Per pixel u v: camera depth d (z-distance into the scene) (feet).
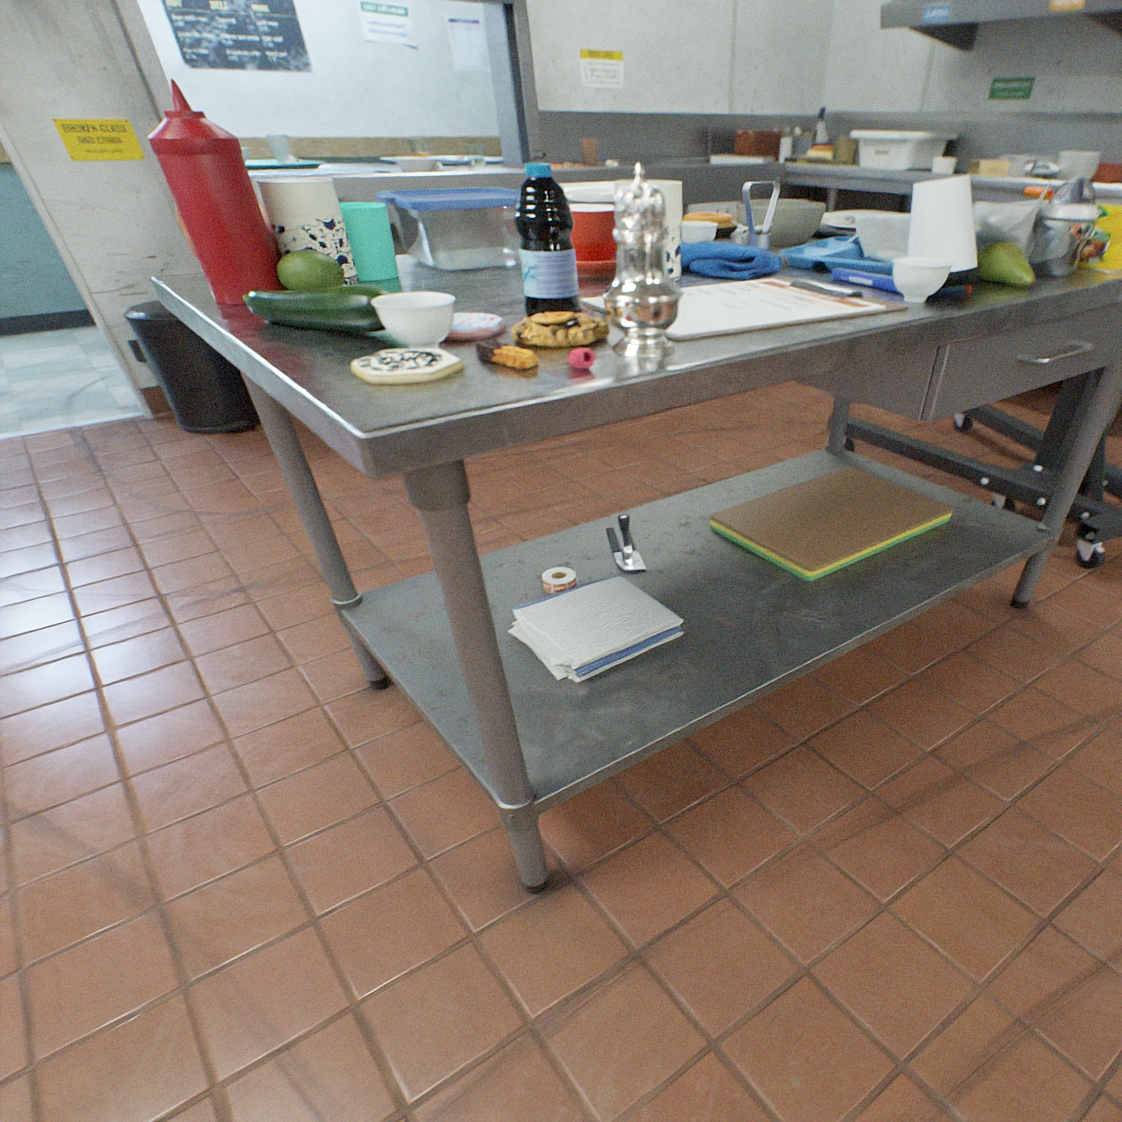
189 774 4.255
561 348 2.287
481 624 2.415
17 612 5.602
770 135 11.546
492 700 2.648
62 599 5.755
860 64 11.787
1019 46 10.011
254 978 3.261
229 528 6.762
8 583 5.943
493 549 6.486
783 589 4.610
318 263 2.738
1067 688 4.985
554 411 1.946
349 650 5.247
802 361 2.422
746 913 3.555
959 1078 2.951
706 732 4.590
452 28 13.796
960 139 11.041
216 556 6.335
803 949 3.402
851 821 4.020
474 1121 2.807
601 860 3.799
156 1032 3.065
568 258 2.434
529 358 2.086
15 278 12.065
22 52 6.948
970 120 10.823
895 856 3.832
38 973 3.269
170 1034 3.059
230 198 2.554
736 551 5.007
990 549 5.070
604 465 8.074
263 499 7.271
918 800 4.150
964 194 2.854
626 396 2.063
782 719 4.698
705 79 11.106
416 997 3.198
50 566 6.178
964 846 3.889
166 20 11.521
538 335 2.259
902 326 2.642
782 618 4.343
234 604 5.721
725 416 9.442
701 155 11.674
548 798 3.199
